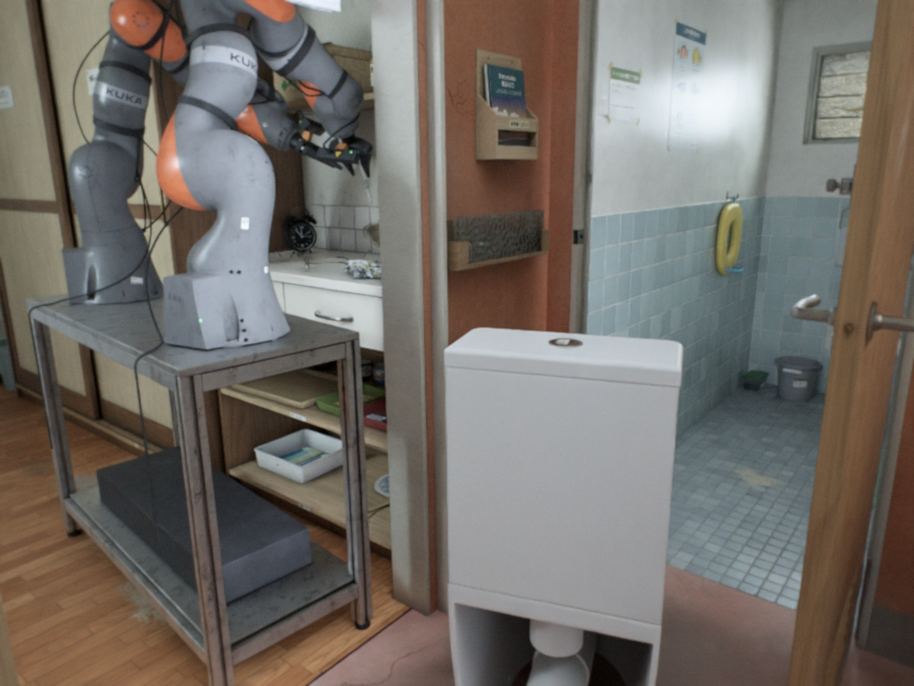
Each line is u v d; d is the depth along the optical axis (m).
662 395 0.966
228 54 1.364
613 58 1.979
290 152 2.495
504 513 1.097
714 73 2.636
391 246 1.556
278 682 1.521
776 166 3.387
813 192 3.305
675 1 2.257
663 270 2.502
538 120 1.806
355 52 2.113
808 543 0.852
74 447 2.850
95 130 1.874
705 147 2.678
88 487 2.153
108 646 1.643
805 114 3.261
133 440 2.703
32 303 1.918
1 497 2.411
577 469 1.037
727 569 1.939
